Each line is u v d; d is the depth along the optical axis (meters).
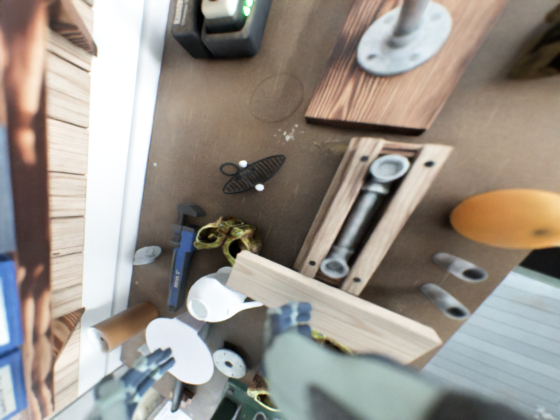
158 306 0.393
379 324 0.167
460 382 0.957
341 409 0.065
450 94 0.170
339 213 0.177
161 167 0.324
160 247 0.360
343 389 0.069
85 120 0.231
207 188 0.293
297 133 0.227
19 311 0.139
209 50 0.241
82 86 0.217
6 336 0.137
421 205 0.191
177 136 0.299
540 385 0.839
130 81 0.267
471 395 0.057
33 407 0.181
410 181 0.152
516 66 0.142
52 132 0.211
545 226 0.117
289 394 0.082
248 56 0.232
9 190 0.108
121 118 0.277
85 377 0.428
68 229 0.264
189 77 0.273
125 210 0.342
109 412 0.121
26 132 0.107
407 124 0.170
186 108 0.284
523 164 0.160
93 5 0.199
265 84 0.232
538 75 0.143
